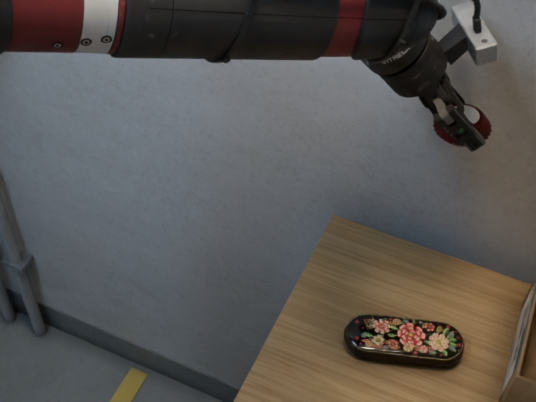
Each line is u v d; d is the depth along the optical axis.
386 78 0.917
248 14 0.622
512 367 1.045
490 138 1.100
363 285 1.198
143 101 1.360
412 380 1.094
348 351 1.122
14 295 2.145
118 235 1.704
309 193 1.343
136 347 2.046
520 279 1.270
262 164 1.342
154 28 0.598
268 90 1.216
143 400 2.045
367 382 1.091
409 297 1.185
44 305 2.111
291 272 1.526
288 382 1.088
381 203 1.285
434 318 1.162
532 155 1.090
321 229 1.396
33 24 0.565
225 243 1.553
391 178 1.236
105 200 1.629
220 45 0.634
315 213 1.373
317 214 1.372
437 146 1.151
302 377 1.093
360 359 1.114
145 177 1.513
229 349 1.849
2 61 1.450
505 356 1.123
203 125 1.337
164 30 0.603
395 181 1.236
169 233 1.613
